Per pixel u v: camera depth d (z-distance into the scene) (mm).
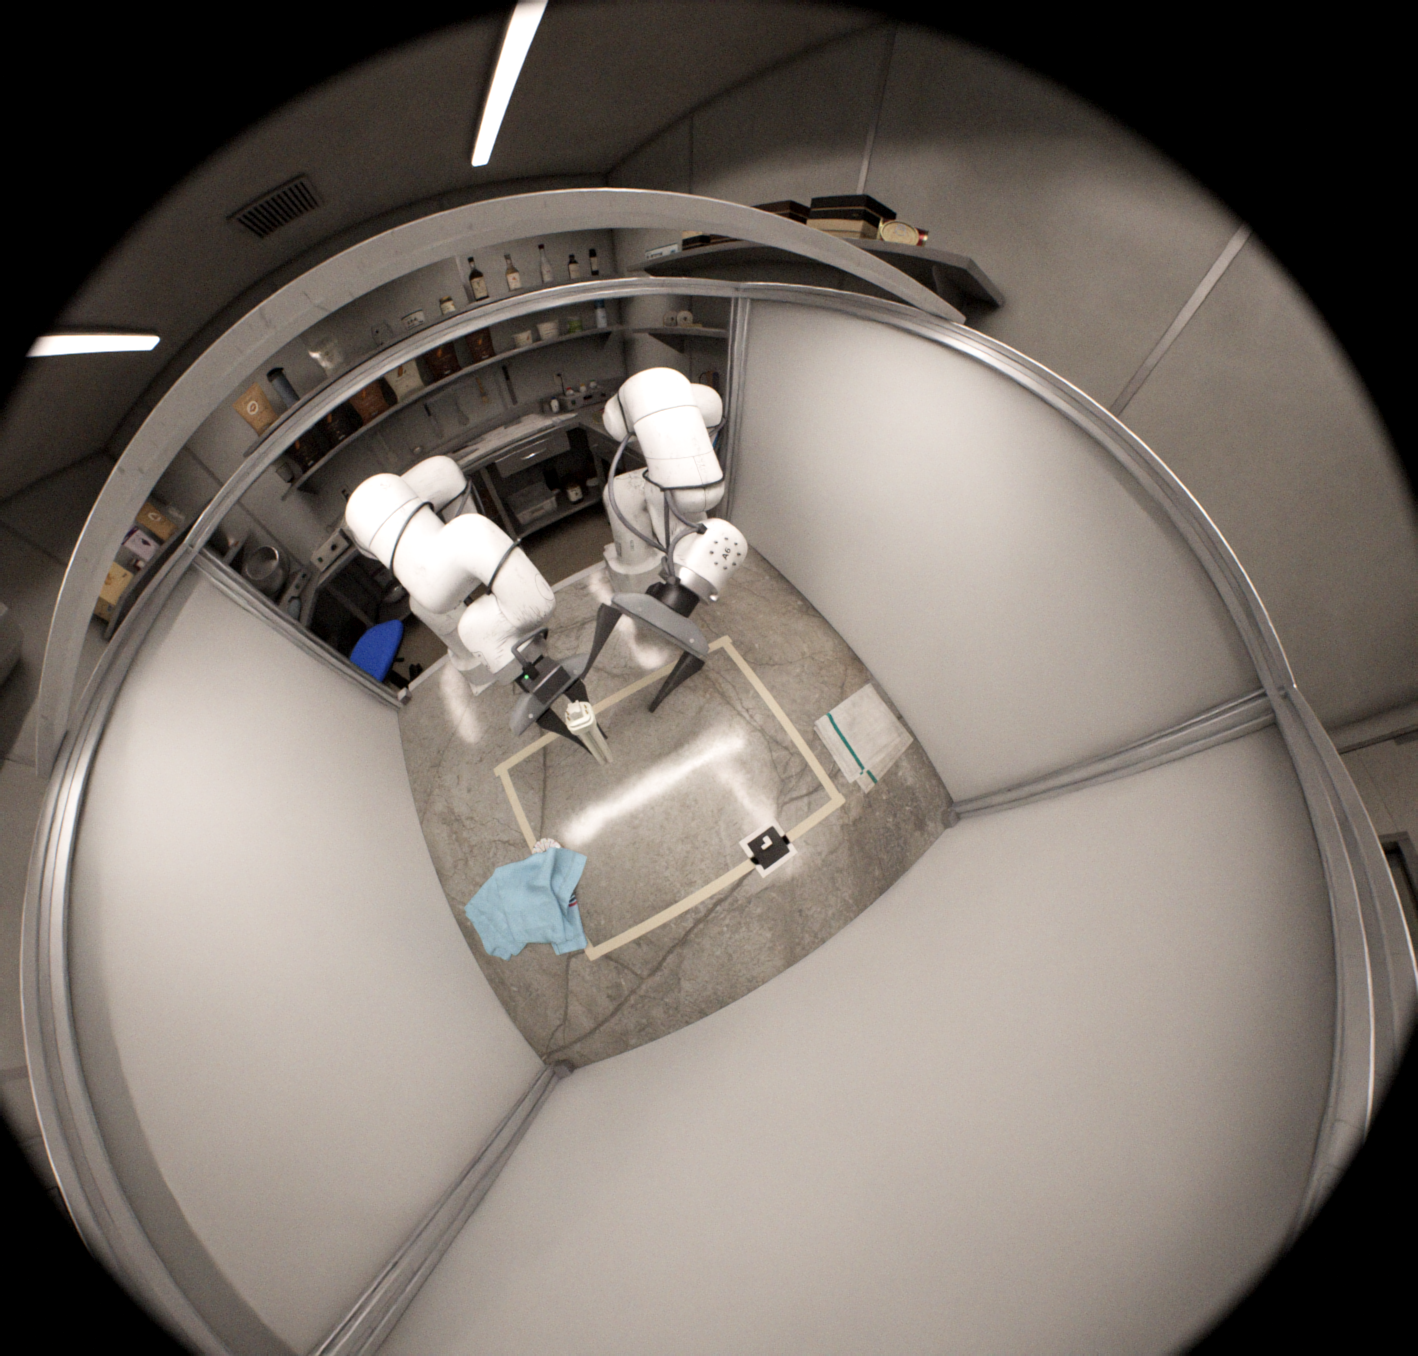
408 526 196
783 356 260
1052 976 118
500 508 1443
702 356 835
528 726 397
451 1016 335
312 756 307
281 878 179
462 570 248
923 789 580
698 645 419
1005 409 107
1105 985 67
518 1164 168
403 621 1803
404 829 498
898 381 181
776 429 412
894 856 547
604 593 703
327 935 213
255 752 187
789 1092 209
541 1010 470
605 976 495
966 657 399
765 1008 407
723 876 544
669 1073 335
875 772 588
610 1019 471
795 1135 148
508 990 477
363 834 376
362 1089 118
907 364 150
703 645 421
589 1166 166
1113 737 188
